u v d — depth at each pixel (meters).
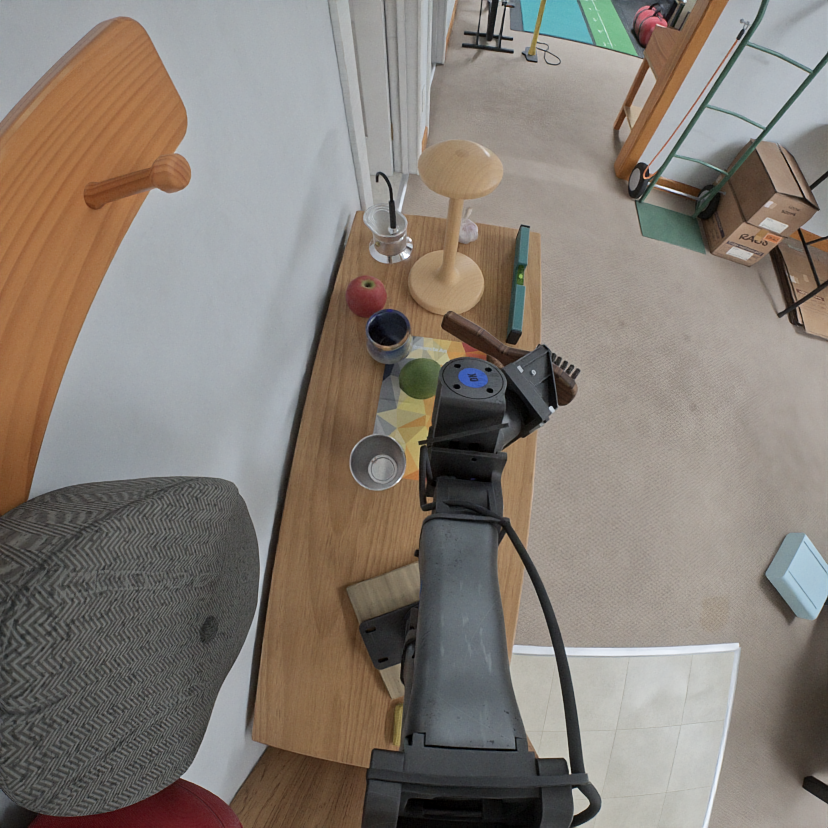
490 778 0.113
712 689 1.082
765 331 1.500
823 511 1.250
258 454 0.486
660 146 1.496
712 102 1.186
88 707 0.095
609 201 1.701
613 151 1.822
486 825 0.133
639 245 1.623
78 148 0.136
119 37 0.131
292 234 0.478
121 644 0.116
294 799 0.446
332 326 0.639
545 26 2.299
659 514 1.285
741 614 1.158
